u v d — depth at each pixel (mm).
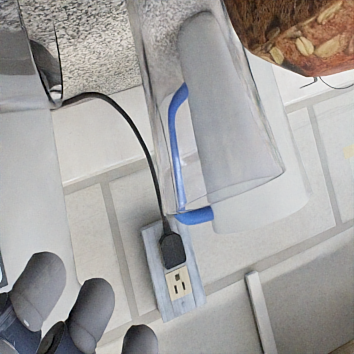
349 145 619
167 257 467
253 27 169
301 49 152
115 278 526
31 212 276
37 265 97
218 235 563
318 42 143
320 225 601
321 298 592
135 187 541
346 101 628
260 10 161
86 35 322
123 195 537
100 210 528
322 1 127
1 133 264
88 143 511
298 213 594
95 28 316
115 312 523
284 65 167
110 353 518
